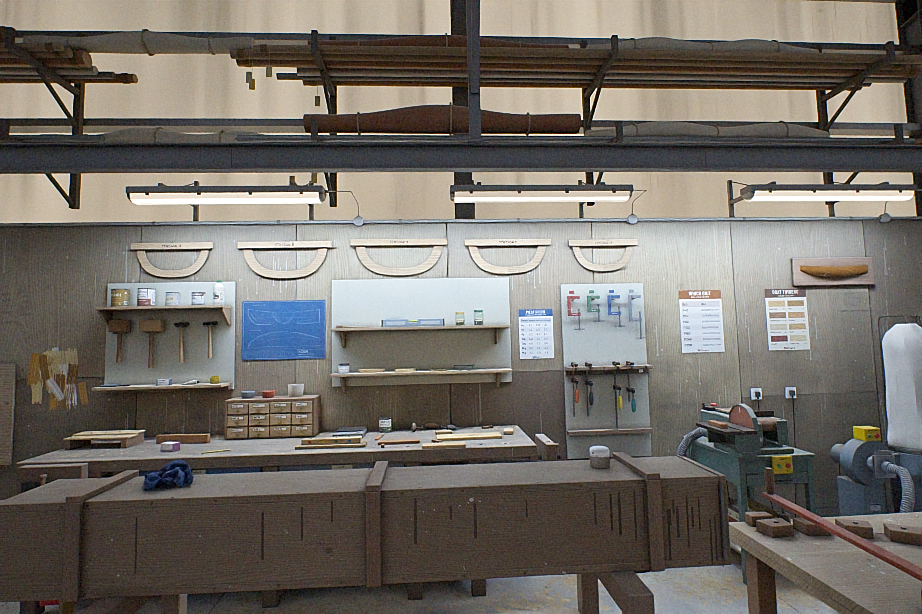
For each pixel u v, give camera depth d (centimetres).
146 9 411.7
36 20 404.5
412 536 142.0
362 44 357.4
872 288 406.2
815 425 393.7
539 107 425.3
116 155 283.0
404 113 340.5
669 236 398.9
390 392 375.3
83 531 136.7
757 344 396.2
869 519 195.6
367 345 375.0
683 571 327.3
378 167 288.3
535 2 432.6
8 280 364.7
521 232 391.6
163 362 364.8
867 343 402.0
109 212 396.4
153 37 345.9
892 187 361.8
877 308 405.0
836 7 451.1
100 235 371.4
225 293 371.6
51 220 392.8
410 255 384.7
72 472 278.4
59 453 311.0
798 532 185.0
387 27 422.2
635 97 431.6
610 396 383.3
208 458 294.8
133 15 410.6
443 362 377.5
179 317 368.1
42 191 393.9
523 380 382.3
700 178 429.1
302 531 140.3
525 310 386.3
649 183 425.6
